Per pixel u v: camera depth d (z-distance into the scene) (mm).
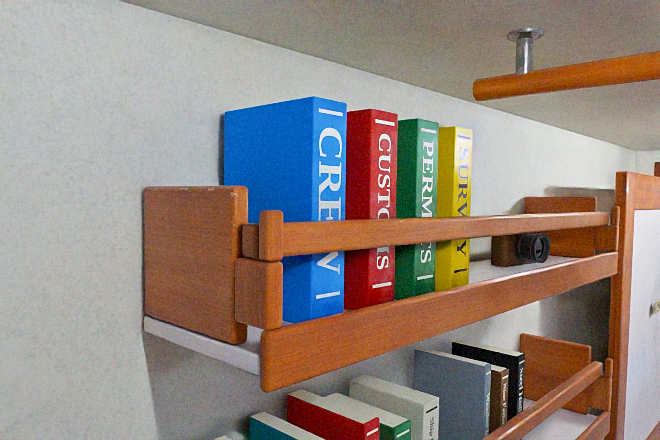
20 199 473
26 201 477
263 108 559
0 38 456
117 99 534
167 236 520
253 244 430
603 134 1540
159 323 537
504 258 1011
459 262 727
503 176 1188
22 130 472
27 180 477
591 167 1640
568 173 1492
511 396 930
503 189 1191
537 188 1333
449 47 680
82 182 513
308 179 514
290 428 623
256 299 424
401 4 531
